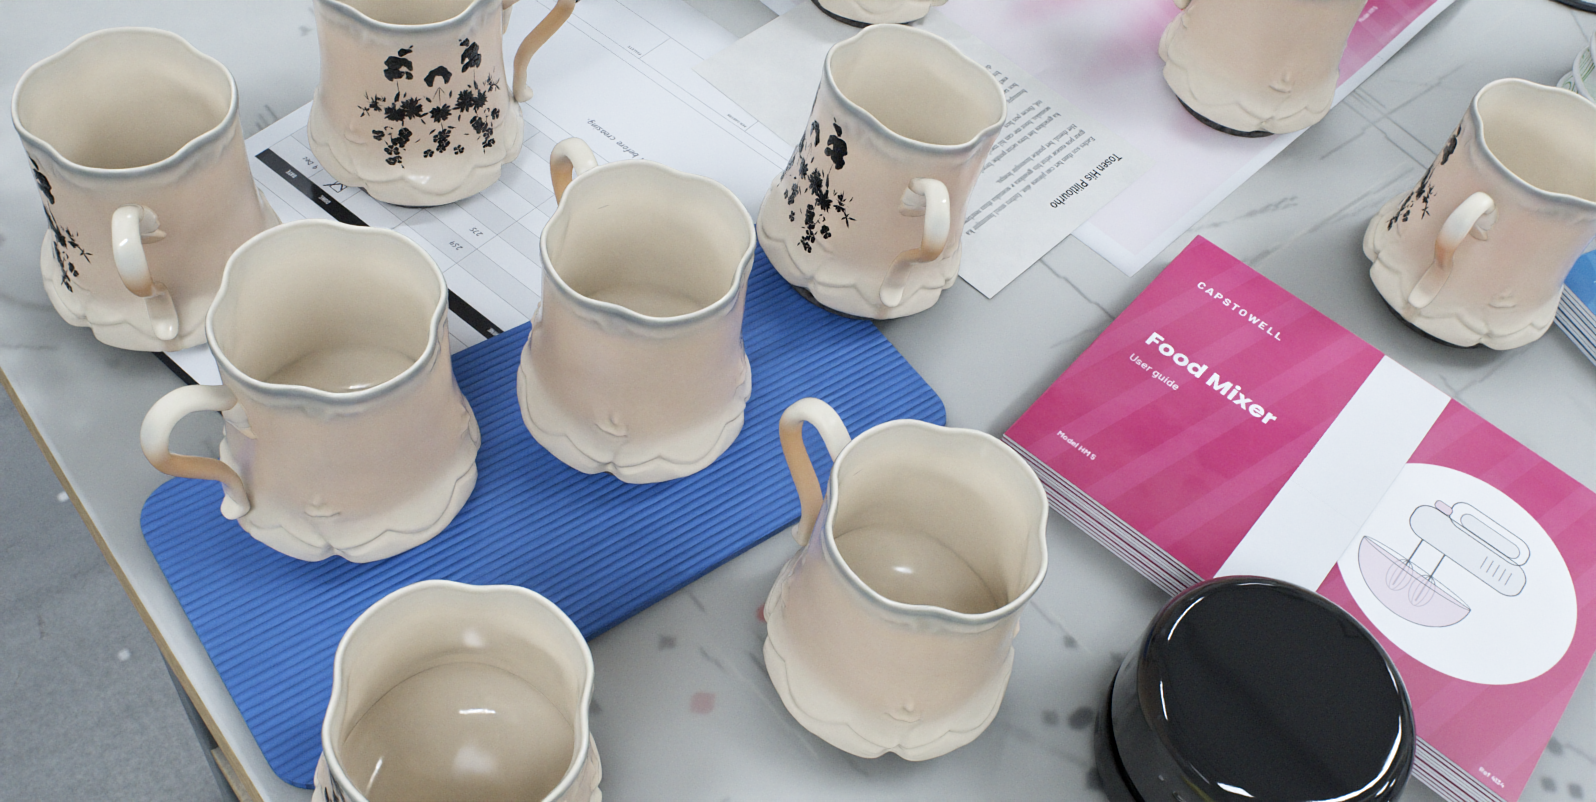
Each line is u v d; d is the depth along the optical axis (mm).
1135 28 733
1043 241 636
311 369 513
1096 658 518
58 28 628
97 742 1297
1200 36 670
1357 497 553
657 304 554
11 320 536
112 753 1293
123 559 487
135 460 510
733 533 521
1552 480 573
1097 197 658
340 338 505
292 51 640
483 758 452
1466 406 616
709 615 506
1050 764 492
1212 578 478
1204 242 624
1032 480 443
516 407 540
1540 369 635
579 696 386
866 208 541
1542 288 598
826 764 480
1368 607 525
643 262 532
